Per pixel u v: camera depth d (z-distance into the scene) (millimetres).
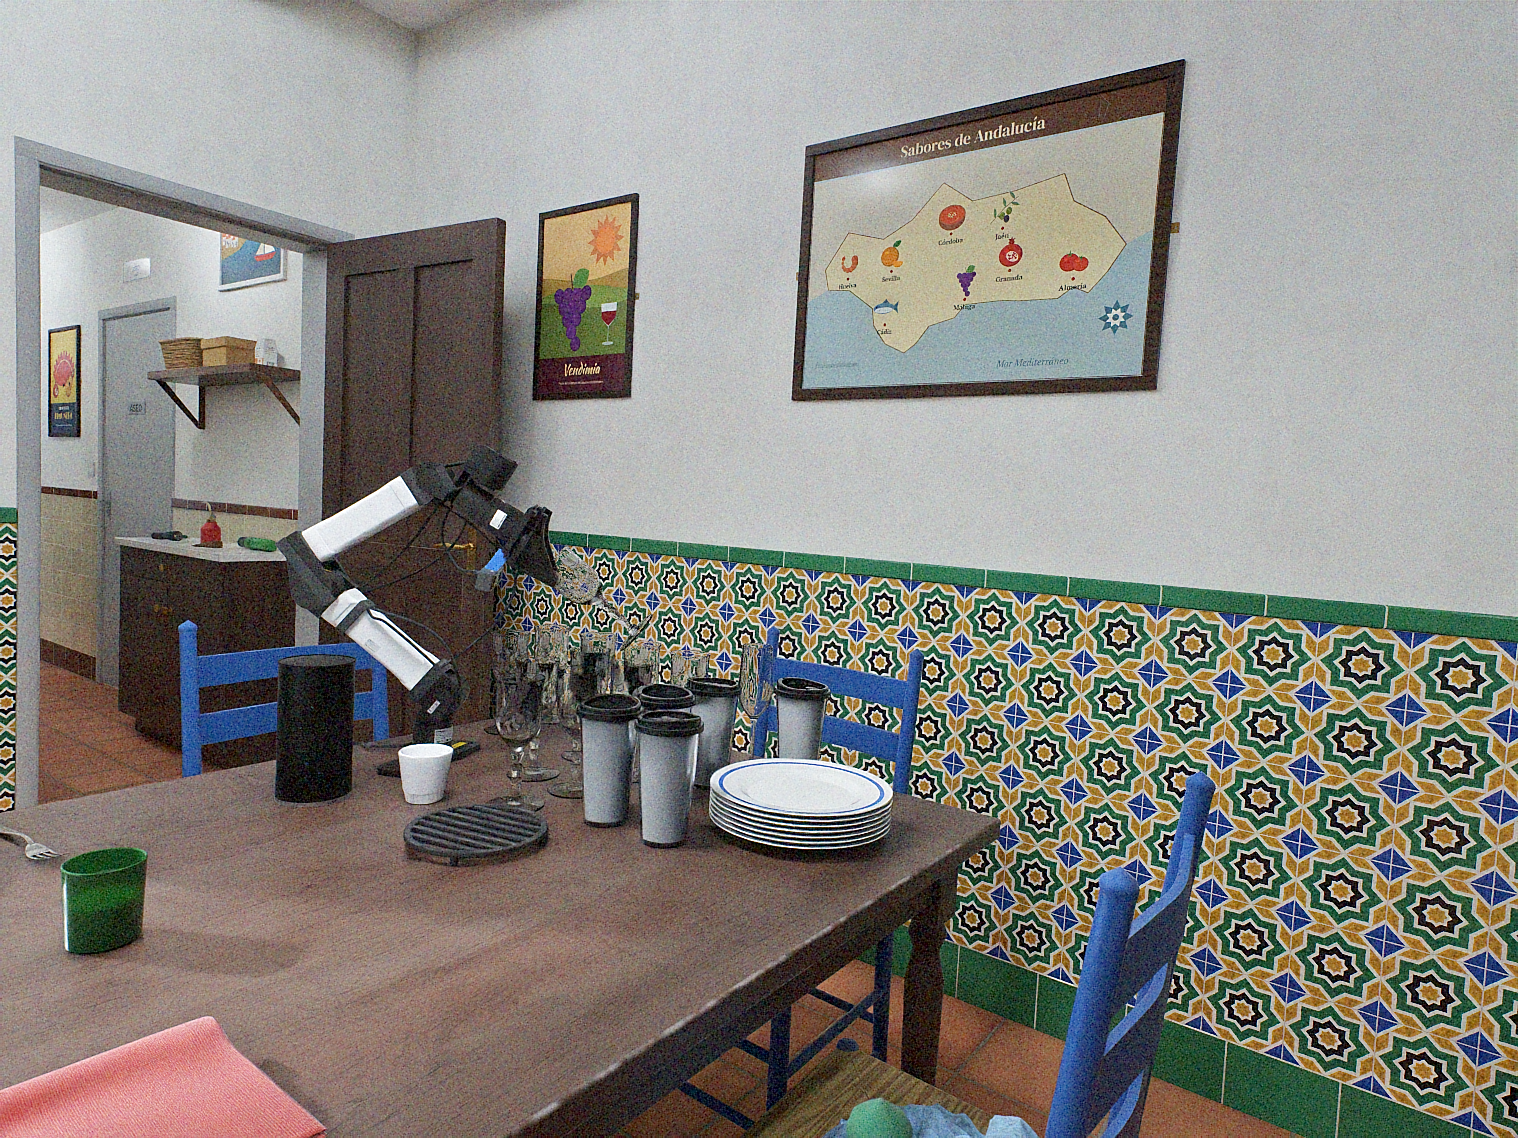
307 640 3574
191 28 2963
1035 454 2175
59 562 5565
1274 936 1893
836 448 2500
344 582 1522
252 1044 750
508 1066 736
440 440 3084
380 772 1450
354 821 1248
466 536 3010
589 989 856
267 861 1105
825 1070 1247
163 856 1106
